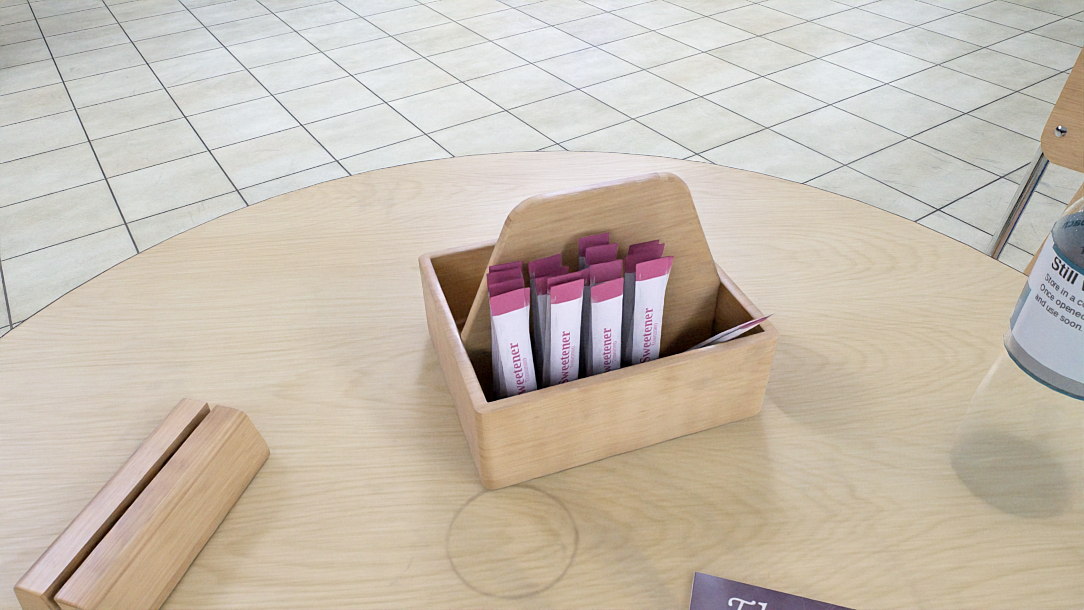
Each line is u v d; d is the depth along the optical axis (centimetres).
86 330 51.5
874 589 35.5
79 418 45.0
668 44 297.7
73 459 42.6
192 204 208.5
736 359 40.2
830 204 62.3
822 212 61.4
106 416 45.1
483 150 230.1
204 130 245.1
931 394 45.2
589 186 37.6
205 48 304.6
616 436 40.8
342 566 37.0
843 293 53.0
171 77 281.2
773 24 313.7
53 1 359.8
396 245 58.8
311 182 216.8
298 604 35.4
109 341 50.5
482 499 39.9
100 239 195.6
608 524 38.6
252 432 41.1
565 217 37.8
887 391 45.5
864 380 46.3
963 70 272.2
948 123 238.8
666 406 40.7
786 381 46.3
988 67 274.0
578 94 261.5
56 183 219.5
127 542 34.3
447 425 44.1
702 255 42.4
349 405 45.5
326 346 49.7
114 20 335.2
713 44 296.8
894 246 57.4
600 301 36.6
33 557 37.6
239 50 302.0
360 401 45.7
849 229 59.4
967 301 52.1
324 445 43.0
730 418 43.3
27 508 40.0
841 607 34.4
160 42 311.4
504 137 236.7
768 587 35.7
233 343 50.1
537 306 38.1
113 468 42.0
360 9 339.6
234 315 52.4
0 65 295.0
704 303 44.9
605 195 37.8
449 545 37.8
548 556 37.2
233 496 39.6
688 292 43.9
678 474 41.0
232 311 52.8
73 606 31.9
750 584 35.8
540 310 37.5
